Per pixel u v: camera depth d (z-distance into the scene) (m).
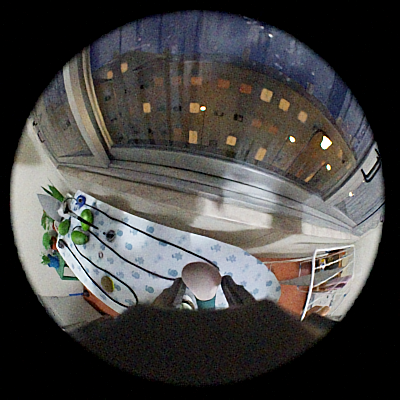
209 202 0.258
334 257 0.509
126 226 0.299
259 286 0.227
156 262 0.258
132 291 0.199
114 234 0.280
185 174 0.271
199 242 0.296
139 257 0.258
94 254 0.231
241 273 0.253
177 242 0.292
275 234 0.296
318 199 0.207
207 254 0.280
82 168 0.287
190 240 0.297
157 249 0.277
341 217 0.203
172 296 0.060
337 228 0.204
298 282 0.301
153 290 0.215
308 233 0.222
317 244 0.345
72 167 0.305
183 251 0.280
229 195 0.248
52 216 0.198
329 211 0.220
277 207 0.240
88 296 0.515
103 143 0.232
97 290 0.168
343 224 0.212
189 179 0.255
